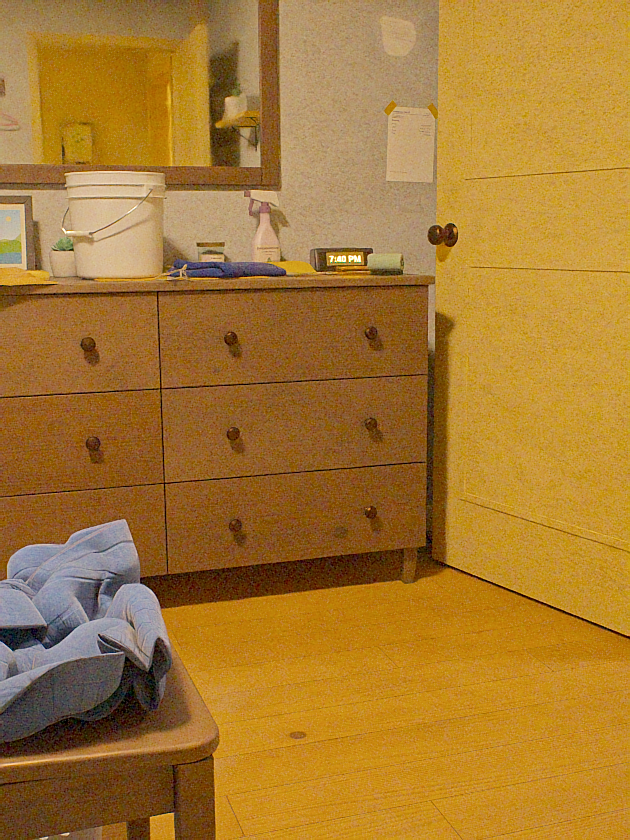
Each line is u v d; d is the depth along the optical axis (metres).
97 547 1.244
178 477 2.481
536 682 2.155
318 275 2.658
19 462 2.356
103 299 2.353
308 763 1.833
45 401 2.351
